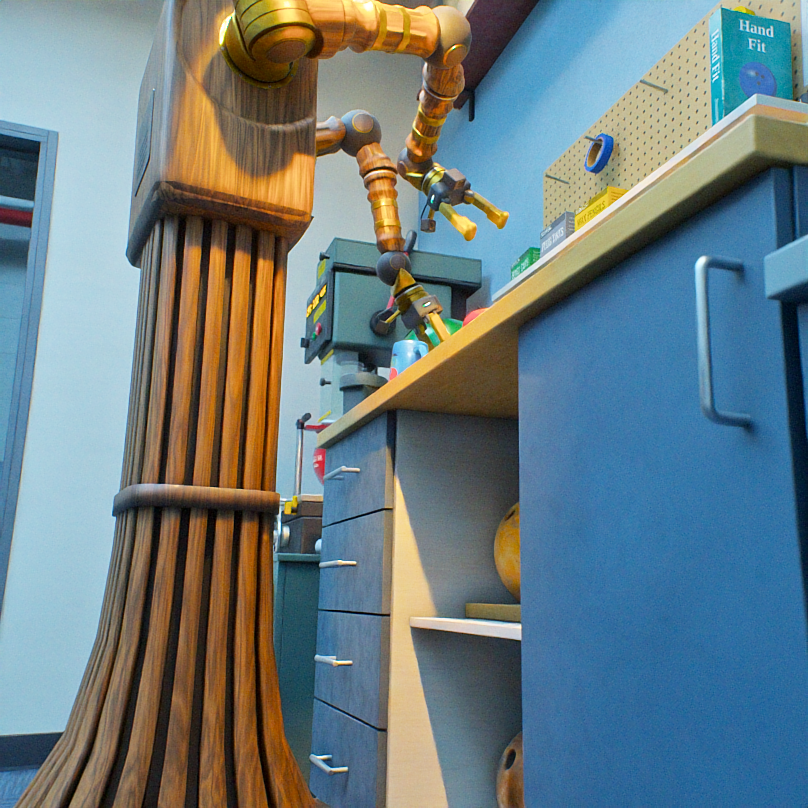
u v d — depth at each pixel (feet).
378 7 4.457
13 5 10.492
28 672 9.167
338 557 6.119
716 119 4.857
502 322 3.609
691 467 2.456
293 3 4.083
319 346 8.644
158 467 4.009
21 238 16.685
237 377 4.201
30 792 3.920
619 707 2.696
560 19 8.128
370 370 9.011
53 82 10.458
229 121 4.286
